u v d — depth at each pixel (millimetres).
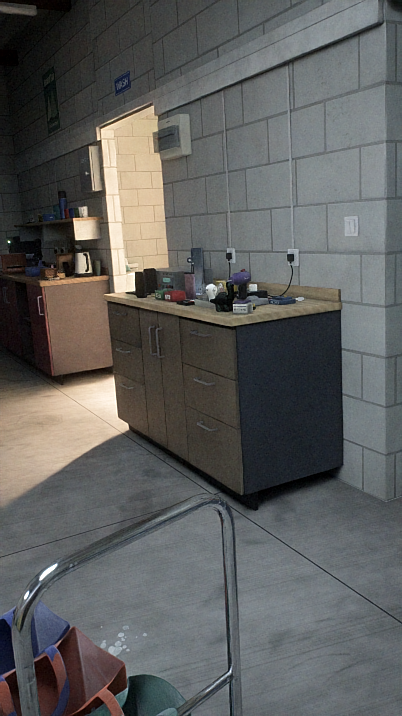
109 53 4807
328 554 2478
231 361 2725
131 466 3519
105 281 5535
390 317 2729
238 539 2638
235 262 3690
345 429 3066
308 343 2888
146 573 2424
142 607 2210
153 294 3771
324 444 3032
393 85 2540
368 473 2970
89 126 5321
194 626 2087
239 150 3486
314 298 3085
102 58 4936
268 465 2885
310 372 2921
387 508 2830
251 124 3352
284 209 3217
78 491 3227
